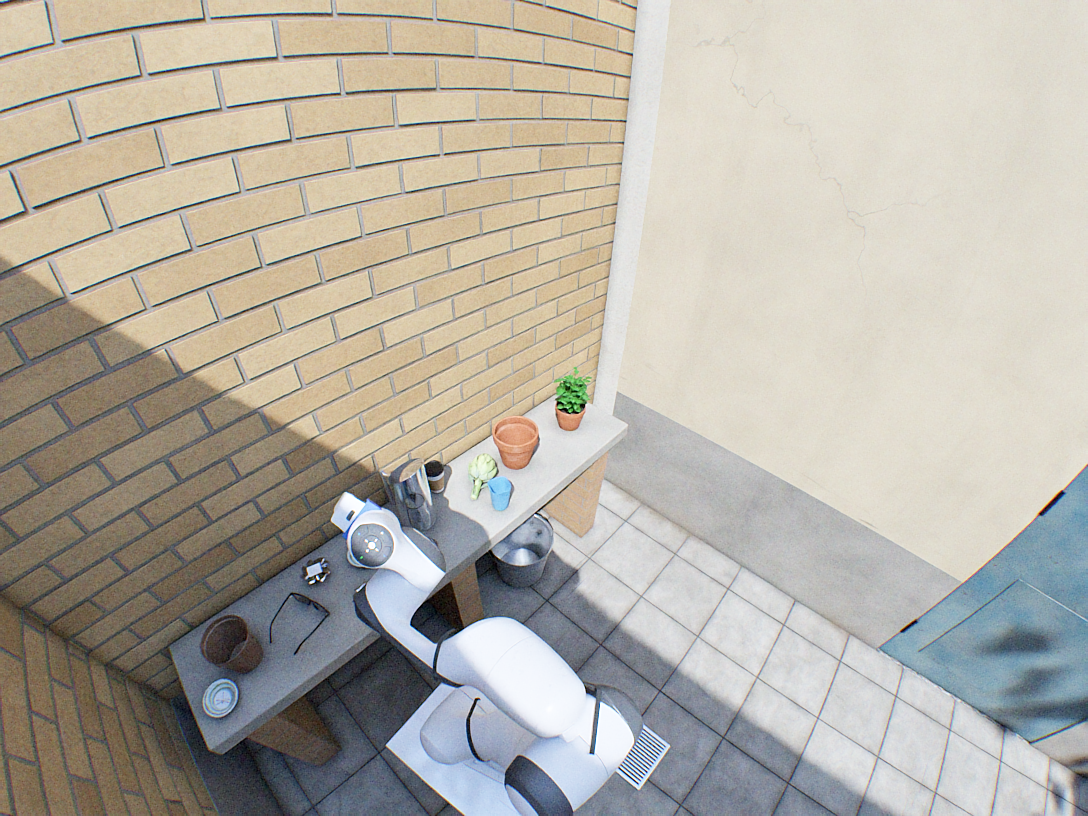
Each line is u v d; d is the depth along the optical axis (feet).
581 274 5.093
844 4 2.394
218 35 1.579
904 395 3.636
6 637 1.584
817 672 4.919
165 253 1.955
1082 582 2.752
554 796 1.375
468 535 4.120
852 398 4.055
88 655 2.354
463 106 2.893
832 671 4.906
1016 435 2.942
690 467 6.163
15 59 0.960
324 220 2.602
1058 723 3.189
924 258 2.998
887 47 2.375
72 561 2.111
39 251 1.438
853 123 2.881
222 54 1.648
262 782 3.651
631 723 1.667
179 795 2.239
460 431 4.792
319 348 3.048
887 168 2.876
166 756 2.450
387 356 3.563
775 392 4.690
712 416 5.484
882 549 4.464
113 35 1.230
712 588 6.019
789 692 4.748
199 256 2.111
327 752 3.944
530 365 5.210
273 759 3.945
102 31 1.179
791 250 3.836
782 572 5.773
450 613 5.110
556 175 3.979
